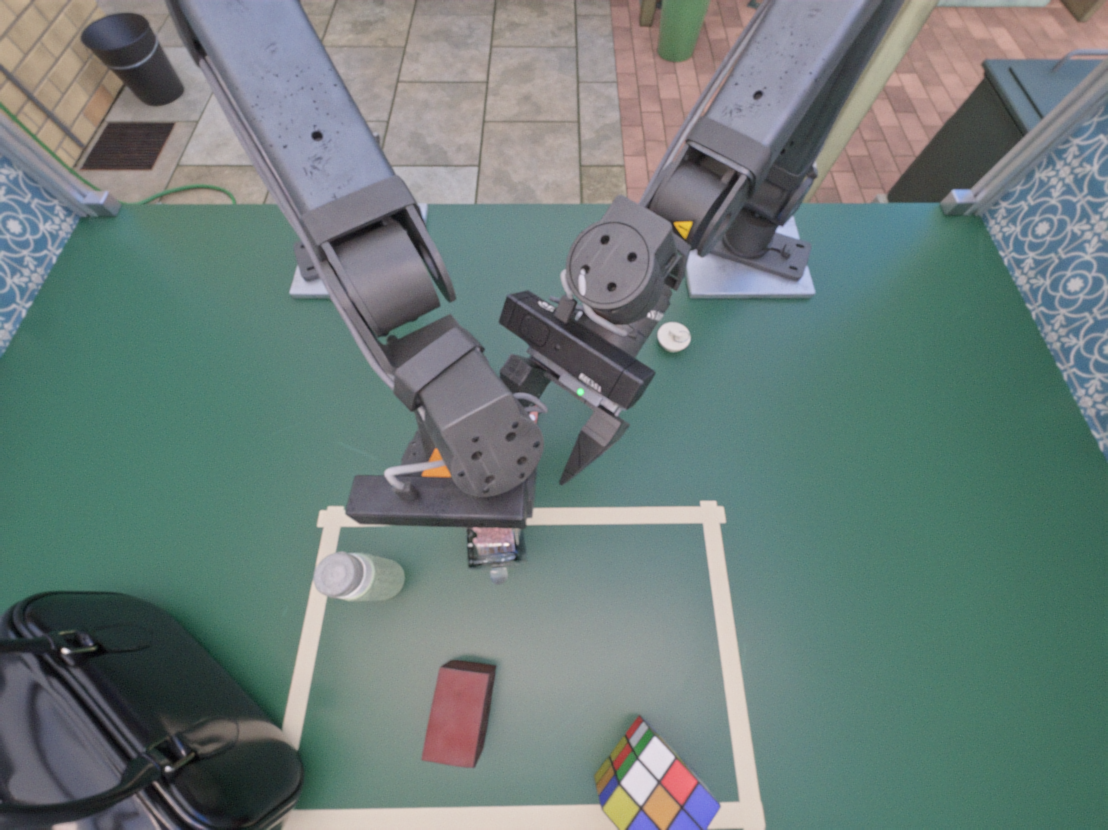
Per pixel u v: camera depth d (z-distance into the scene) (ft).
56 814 0.791
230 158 6.509
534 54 7.510
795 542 1.676
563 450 1.822
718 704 1.470
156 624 1.404
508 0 8.165
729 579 1.624
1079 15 7.827
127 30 6.656
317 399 1.915
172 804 0.985
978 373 1.961
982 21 7.889
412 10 8.058
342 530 1.696
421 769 1.403
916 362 1.984
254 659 1.524
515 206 2.364
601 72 7.311
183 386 1.941
